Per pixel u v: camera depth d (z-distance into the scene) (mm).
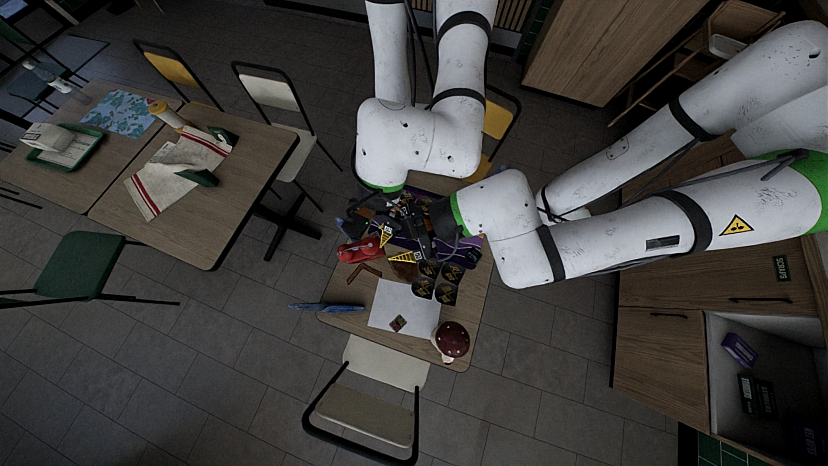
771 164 217
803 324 692
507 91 2083
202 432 1173
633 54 1492
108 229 1567
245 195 844
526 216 328
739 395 793
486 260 773
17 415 1164
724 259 895
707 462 1039
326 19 2448
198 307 1397
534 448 1176
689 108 313
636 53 1481
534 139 1891
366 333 690
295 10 2515
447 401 1252
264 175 875
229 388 1250
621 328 1266
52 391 1212
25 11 2148
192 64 2186
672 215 260
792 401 784
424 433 1197
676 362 942
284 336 1353
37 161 881
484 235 803
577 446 1178
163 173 870
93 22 2466
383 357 925
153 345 1315
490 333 1377
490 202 343
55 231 1555
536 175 1768
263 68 962
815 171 199
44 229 1559
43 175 868
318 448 1164
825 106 207
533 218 331
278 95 1098
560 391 1271
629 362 1149
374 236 792
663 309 1074
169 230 792
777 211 211
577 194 528
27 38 1324
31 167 882
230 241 787
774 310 709
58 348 1291
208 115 982
